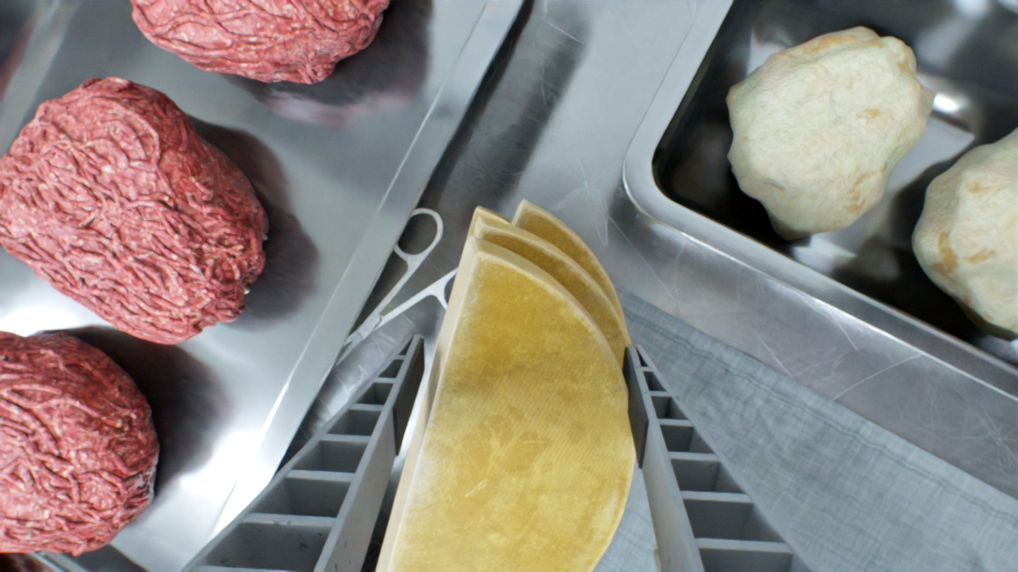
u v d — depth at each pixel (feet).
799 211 0.940
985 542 1.029
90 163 0.957
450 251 1.148
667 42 1.104
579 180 1.121
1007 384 0.835
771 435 1.071
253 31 0.952
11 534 1.001
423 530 0.582
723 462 0.450
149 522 1.202
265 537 0.389
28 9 1.191
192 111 1.200
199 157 1.065
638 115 1.109
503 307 0.549
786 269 0.872
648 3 1.109
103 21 1.225
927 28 0.936
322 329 0.834
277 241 1.176
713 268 1.090
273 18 0.928
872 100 0.864
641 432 0.515
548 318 0.558
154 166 0.966
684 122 0.989
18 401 0.995
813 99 0.886
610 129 1.115
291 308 1.171
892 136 0.876
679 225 0.890
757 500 0.413
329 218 1.164
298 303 1.170
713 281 1.090
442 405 0.559
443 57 1.140
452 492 0.577
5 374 1.031
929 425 1.045
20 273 1.242
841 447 1.058
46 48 1.229
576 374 0.573
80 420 1.005
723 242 0.883
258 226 1.084
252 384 1.179
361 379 1.167
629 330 1.102
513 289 0.547
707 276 1.091
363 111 1.158
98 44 1.226
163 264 0.969
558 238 0.742
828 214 0.940
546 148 1.128
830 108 0.880
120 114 0.960
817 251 1.050
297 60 1.025
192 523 1.191
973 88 0.993
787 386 1.069
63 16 1.227
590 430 0.587
